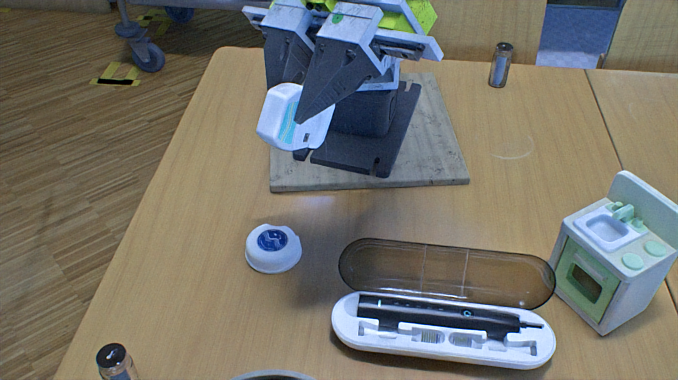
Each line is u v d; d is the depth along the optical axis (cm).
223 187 74.2
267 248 64.1
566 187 75.0
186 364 56.1
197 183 74.7
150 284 63.0
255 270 64.6
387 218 70.6
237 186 74.4
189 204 71.9
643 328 59.7
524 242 68.1
